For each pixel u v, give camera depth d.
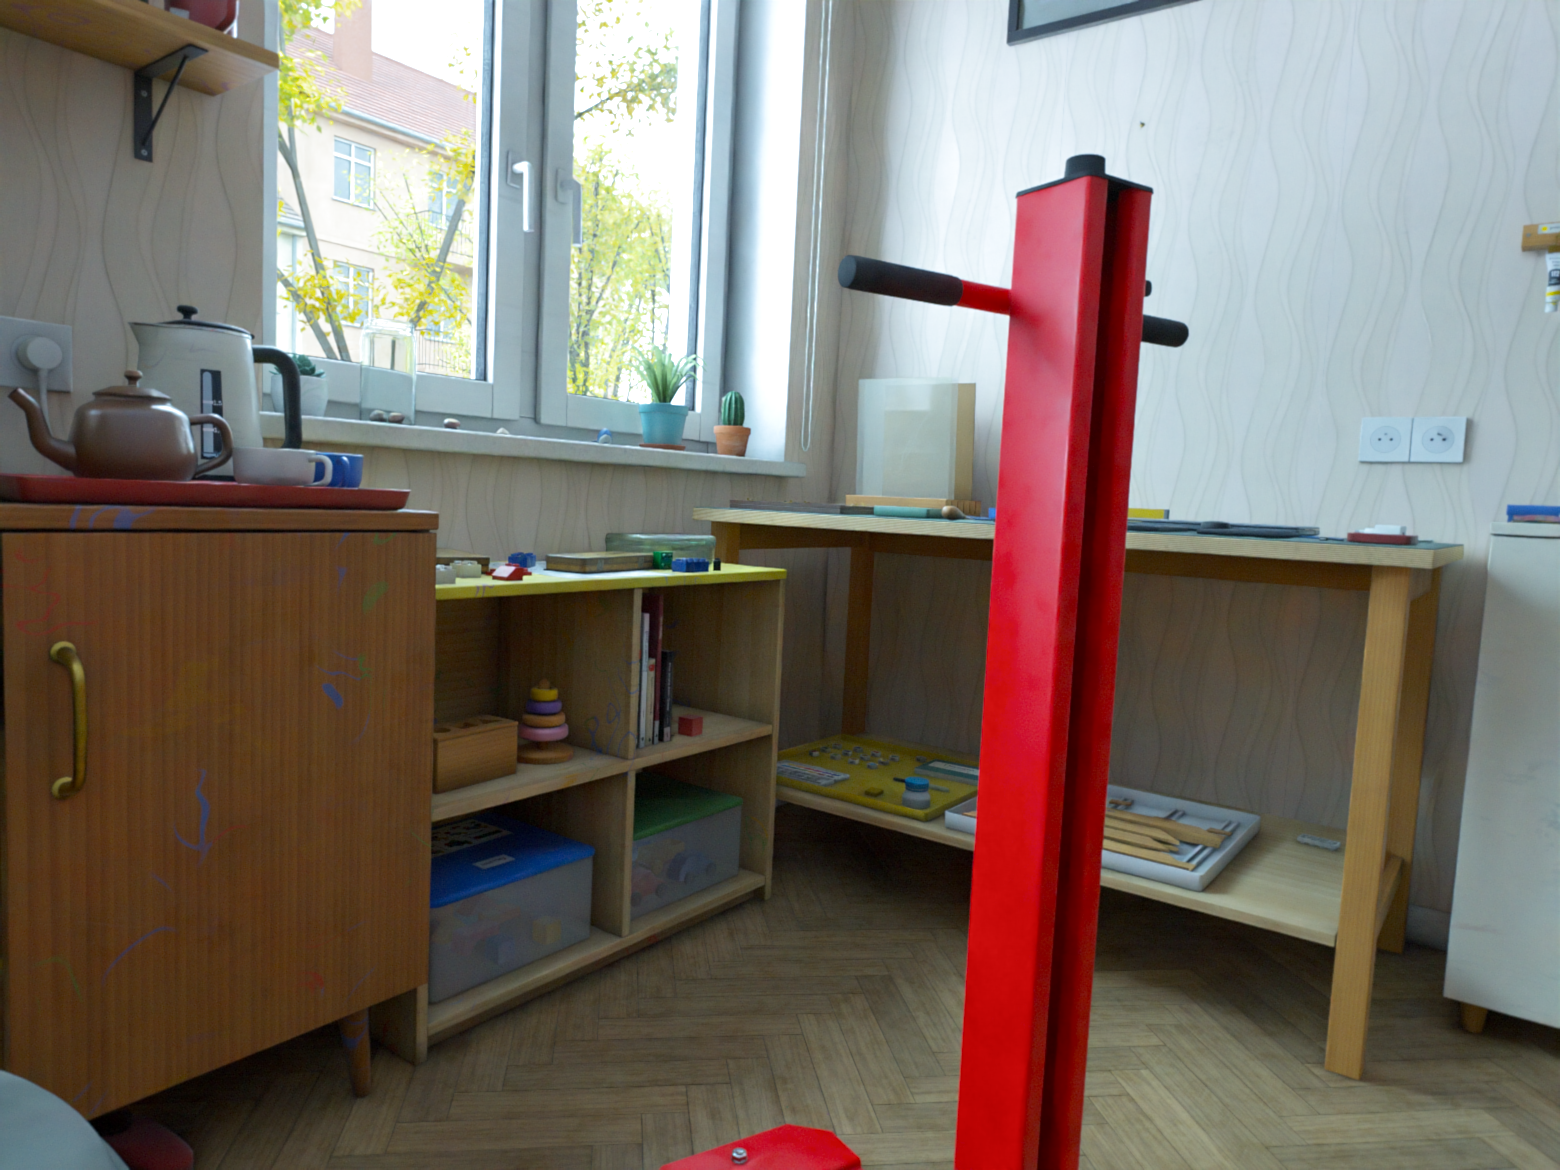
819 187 2.561
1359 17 1.957
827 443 2.688
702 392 2.546
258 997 1.127
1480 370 1.864
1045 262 0.679
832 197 2.609
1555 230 1.756
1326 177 2.000
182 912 1.054
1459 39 1.864
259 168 1.473
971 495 2.379
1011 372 0.706
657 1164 1.207
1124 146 2.230
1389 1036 1.589
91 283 1.318
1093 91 2.266
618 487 2.097
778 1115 1.313
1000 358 2.421
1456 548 1.699
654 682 1.769
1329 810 2.040
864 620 2.582
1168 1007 1.650
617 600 1.671
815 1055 1.459
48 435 1.010
